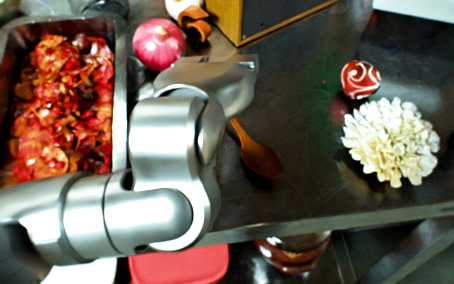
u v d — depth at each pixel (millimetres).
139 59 508
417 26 532
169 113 240
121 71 464
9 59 488
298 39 577
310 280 1037
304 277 1041
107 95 481
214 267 894
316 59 554
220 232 413
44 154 388
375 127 435
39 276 281
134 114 244
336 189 438
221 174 446
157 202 241
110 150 435
